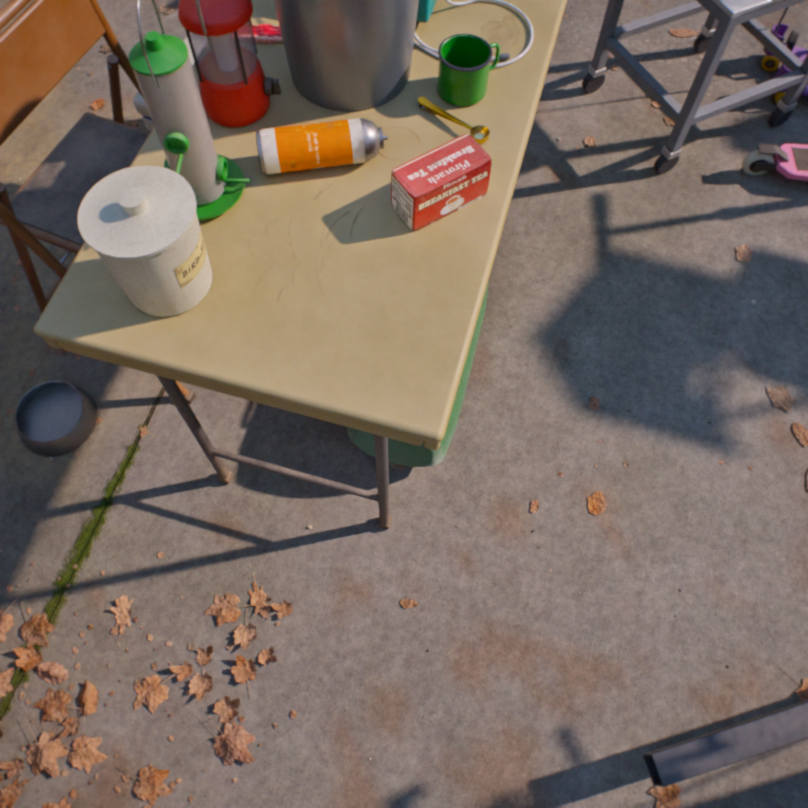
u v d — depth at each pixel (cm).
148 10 241.1
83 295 104.4
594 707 147.5
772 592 158.0
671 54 233.9
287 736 144.6
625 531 163.9
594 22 240.3
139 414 175.3
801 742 144.5
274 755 143.0
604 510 166.0
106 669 149.6
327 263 107.2
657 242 199.8
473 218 111.2
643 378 181.1
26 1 121.6
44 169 149.6
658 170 207.9
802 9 245.9
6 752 142.2
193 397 176.2
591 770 142.3
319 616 155.0
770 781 141.3
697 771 129.0
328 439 173.0
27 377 179.4
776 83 199.7
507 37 129.7
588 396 178.7
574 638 153.5
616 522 164.8
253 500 166.2
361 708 147.1
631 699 148.2
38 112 219.8
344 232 109.8
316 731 145.0
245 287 105.2
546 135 217.0
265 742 144.0
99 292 104.7
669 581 159.0
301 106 121.4
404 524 164.1
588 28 238.9
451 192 106.8
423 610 155.8
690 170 211.7
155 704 146.1
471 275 106.6
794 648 152.7
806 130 219.9
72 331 101.8
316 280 105.9
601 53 211.3
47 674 148.2
